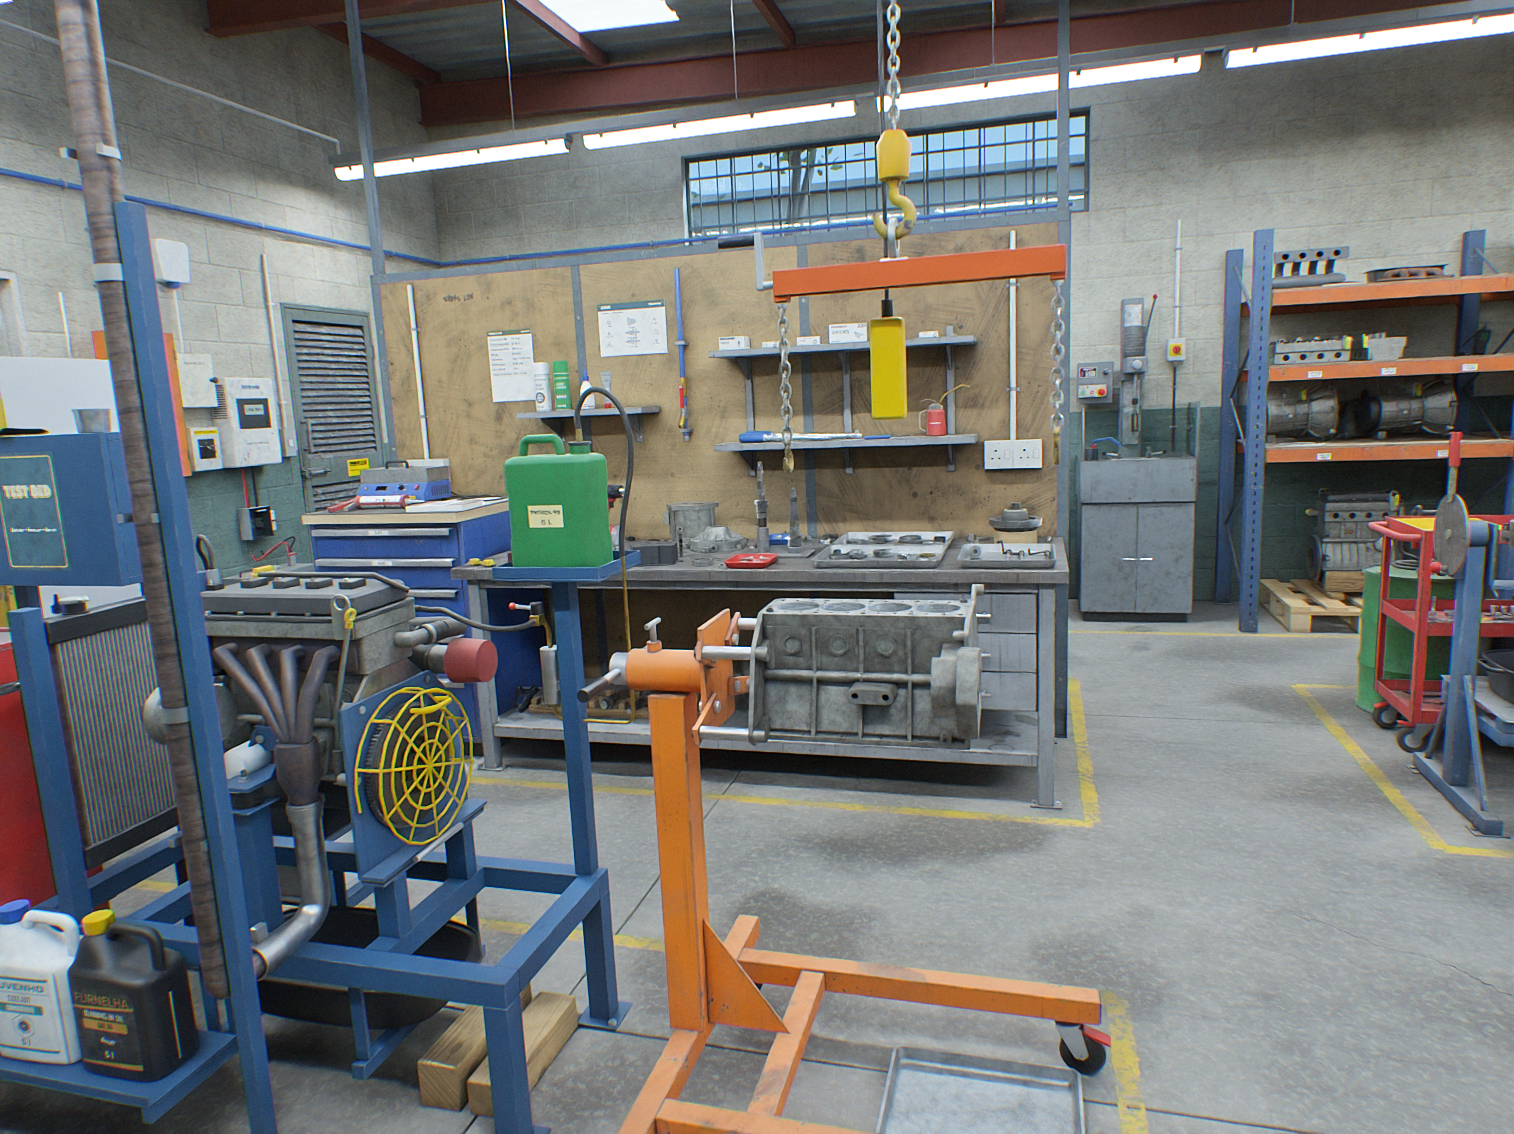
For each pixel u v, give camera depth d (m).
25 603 2.639
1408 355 5.547
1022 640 3.111
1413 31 4.145
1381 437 5.243
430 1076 1.922
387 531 3.763
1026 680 3.129
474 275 4.157
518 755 3.899
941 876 2.766
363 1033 1.879
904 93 4.736
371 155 4.227
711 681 1.716
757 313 3.853
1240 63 4.358
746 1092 1.938
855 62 6.025
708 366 3.945
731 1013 1.874
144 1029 1.780
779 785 3.473
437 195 7.011
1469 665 3.004
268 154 5.496
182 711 1.581
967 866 2.817
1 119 4.073
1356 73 5.386
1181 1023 2.085
